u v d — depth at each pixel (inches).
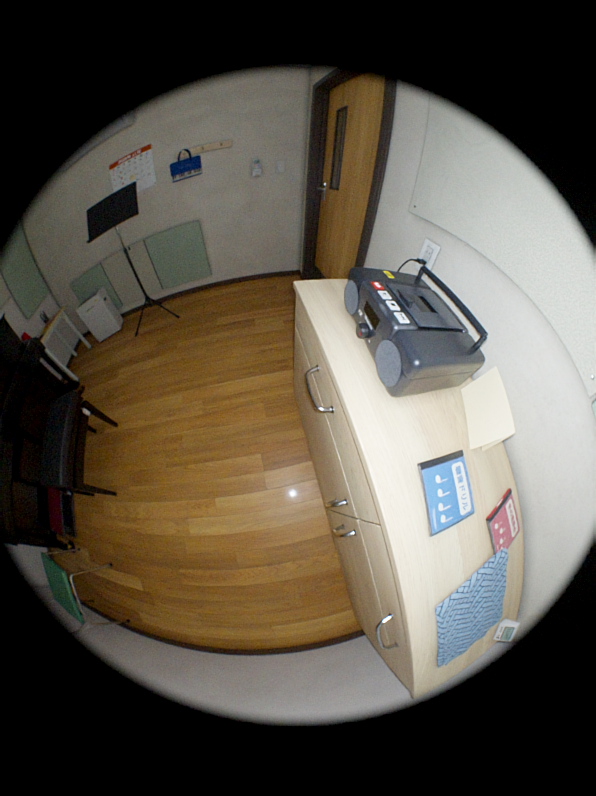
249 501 35.40
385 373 13.58
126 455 37.16
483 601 4.50
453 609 5.29
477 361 11.05
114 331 58.23
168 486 35.14
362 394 14.61
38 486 17.32
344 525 21.28
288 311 63.26
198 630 17.70
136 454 37.69
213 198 39.86
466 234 10.09
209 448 40.28
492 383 11.51
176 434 41.25
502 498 9.65
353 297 16.45
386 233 22.40
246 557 29.52
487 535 8.44
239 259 64.44
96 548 22.27
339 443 18.46
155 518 31.03
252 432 42.66
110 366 50.79
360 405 14.15
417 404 14.35
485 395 12.10
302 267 68.88
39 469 20.15
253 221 52.04
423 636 4.58
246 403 46.07
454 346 11.17
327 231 47.75
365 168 20.64
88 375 48.70
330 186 35.04
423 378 11.65
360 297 15.40
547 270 3.84
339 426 17.59
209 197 39.03
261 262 68.21
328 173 32.39
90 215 16.95
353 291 16.18
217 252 58.95
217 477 37.33
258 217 51.09
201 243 52.71
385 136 8.82
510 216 4.39
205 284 69.36
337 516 24.33
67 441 20.51
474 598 5.26
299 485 37.50
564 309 3.61
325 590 26.31
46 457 16.30
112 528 27.01
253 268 69.71
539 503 6.66
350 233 37.14
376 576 12.24
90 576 16.01
